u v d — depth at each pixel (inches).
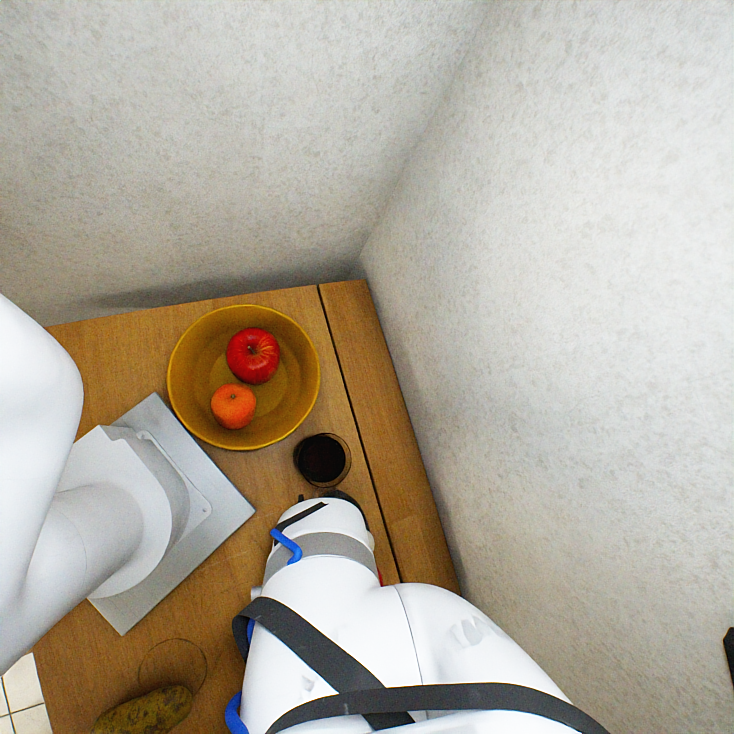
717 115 3.92
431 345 13.78
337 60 7.55
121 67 6.16
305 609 4.97
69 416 4.28
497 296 9.56
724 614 4.94
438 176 10.73
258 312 14.23
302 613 4.90
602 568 7.58
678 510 5.67
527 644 11.03
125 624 10.51
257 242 14.75
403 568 14.81
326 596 5.23
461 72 8.46
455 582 15.40
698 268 4.72
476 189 9.26
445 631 4.08
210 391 13.99
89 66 5.89
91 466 9.39
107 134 7.52
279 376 15.20
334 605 5.06
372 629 4.59
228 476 13.57
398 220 13.97
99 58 5.82
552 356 8.13
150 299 16.53
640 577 6.59
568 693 9.23
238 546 12.90
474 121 8.58
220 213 12.06
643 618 6.58
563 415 8.14
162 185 9.81
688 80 4.10
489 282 9.74
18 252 10.11
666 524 5.93
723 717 4.90
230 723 3.53
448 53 8.01
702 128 4.15
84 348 12.98
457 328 11.82
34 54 5.27
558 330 7.79
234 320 14.21
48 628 4.80
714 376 4.80
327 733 3.38
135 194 9.76
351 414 16.15
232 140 9.07
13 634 3.83
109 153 8.05
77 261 11.74
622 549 6.98
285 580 5.74
